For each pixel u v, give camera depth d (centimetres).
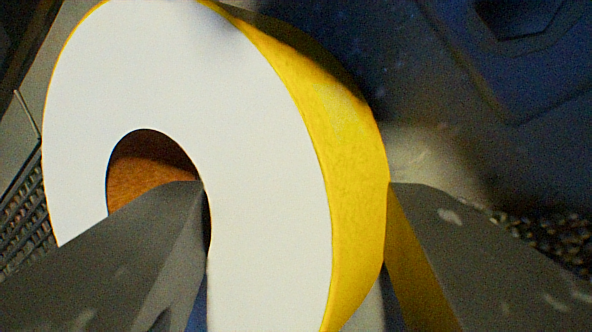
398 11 12.1
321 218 9.1
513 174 11.0
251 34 9.5
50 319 6.7
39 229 29.0
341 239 9.1
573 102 10.1
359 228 10.0
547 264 8.1
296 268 9.7
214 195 11.0
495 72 9.8
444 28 10.3
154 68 11.5
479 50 9.9
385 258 11.8
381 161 11.7
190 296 9.9
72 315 6.7
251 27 9.7
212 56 10.1
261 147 9.7
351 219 9.6
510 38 9.2
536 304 7.0
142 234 8.9
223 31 9.8
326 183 8.9
